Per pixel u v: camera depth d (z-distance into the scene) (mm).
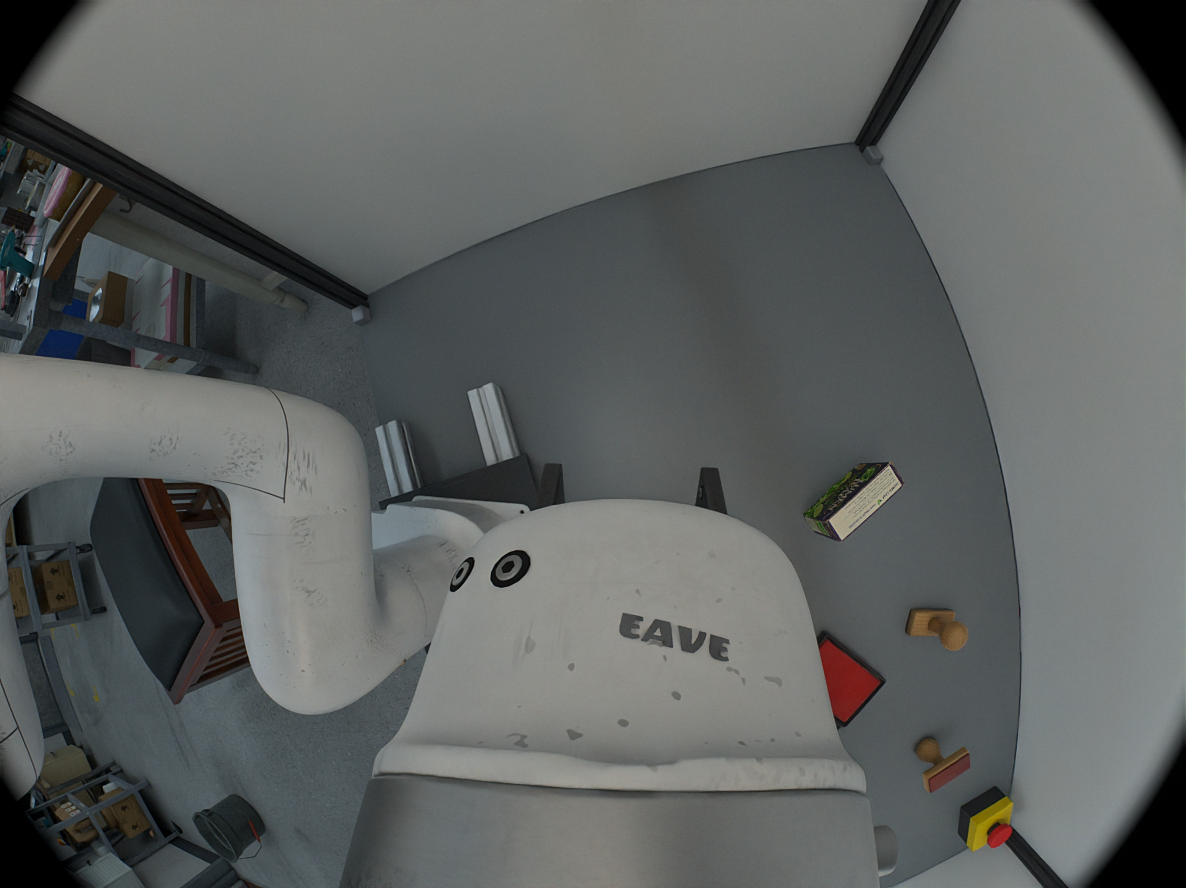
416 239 459
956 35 210
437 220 439
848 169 447
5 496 71
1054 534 315
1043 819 258
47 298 523
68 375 90
